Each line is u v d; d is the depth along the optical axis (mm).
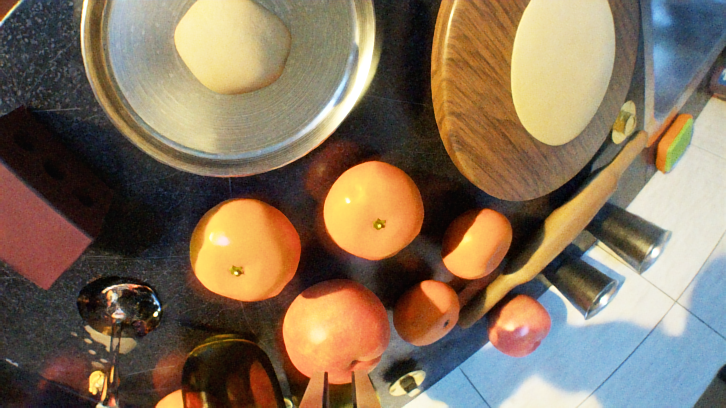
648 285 409
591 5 216
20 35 124
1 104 132
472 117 222
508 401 415
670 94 445
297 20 183
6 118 121
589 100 262
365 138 239
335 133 228
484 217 284
